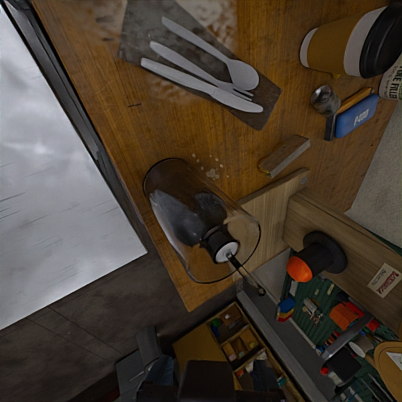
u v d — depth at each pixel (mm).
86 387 2220
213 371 125
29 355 1561
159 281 1862
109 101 209
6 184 271
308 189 448
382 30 201
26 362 1584
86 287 1481
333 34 239
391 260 301
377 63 217
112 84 203
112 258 424
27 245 326
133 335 2129
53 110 255
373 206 674
